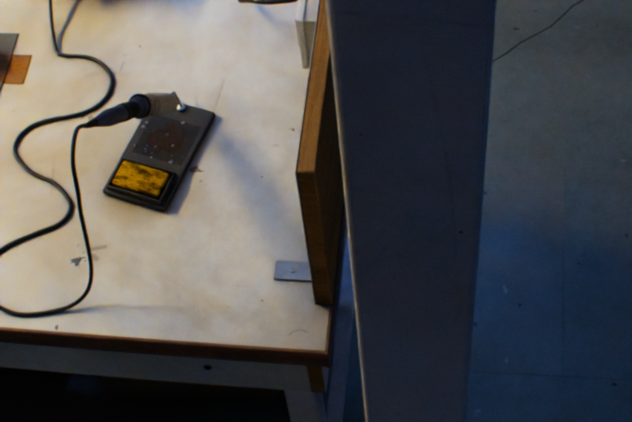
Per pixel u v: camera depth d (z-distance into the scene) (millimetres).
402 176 863
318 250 1278
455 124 807
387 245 943
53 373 2244
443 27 728
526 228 2341
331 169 1299
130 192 1457
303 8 1400
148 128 1517
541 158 2426
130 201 1465
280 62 1570
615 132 2447
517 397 2155
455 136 818
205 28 1611
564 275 2280
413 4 714
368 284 997
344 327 2060
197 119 1519
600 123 2462
